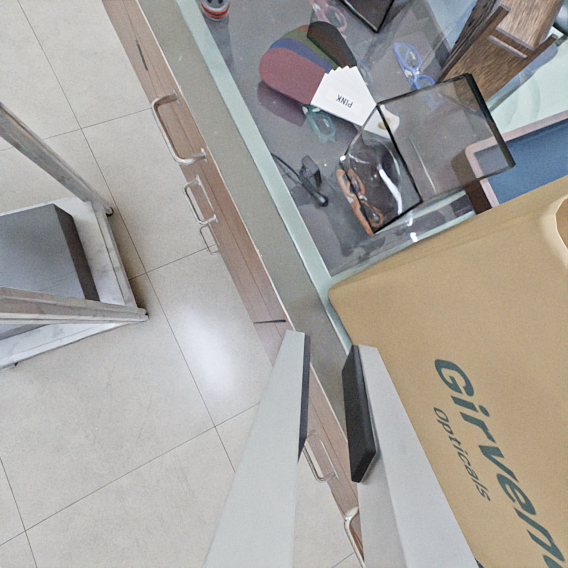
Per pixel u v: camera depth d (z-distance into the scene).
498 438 0.137
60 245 0.852
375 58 0.553
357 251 0.496
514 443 0.129
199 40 0.292
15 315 0.430
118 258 0.984
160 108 0.769
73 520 0.983
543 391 0.103
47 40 1.187
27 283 0.828
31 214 0.854
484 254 0.098
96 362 1.052
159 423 1.052
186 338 1.103
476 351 0.124
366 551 0.056
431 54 0.571
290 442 0.056
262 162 0.284
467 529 0.220
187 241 1.152
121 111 1.187
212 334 1.117
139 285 1.106
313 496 1.086
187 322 1.111
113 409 1.039
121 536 0.993
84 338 0.955
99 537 0.986
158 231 1.142
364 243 0.500
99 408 1.034
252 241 0.272
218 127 0.283
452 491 0.212
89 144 1.153
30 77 1.159
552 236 0.078
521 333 0.100
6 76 1.148
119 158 1.161
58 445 1.004
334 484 0.743
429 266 0.125
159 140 1.192
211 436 1.068
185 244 1.149
